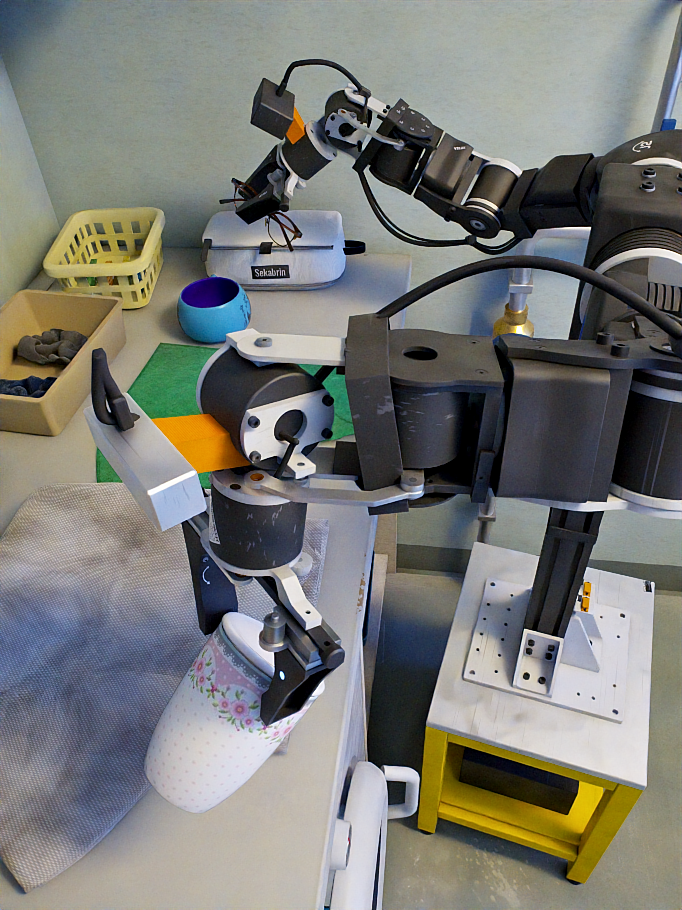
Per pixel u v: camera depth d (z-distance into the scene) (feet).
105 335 3.311
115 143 3.872
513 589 4.060
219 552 1.351
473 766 4.165
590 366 1.146
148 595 2.388
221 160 3.861
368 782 2.937
